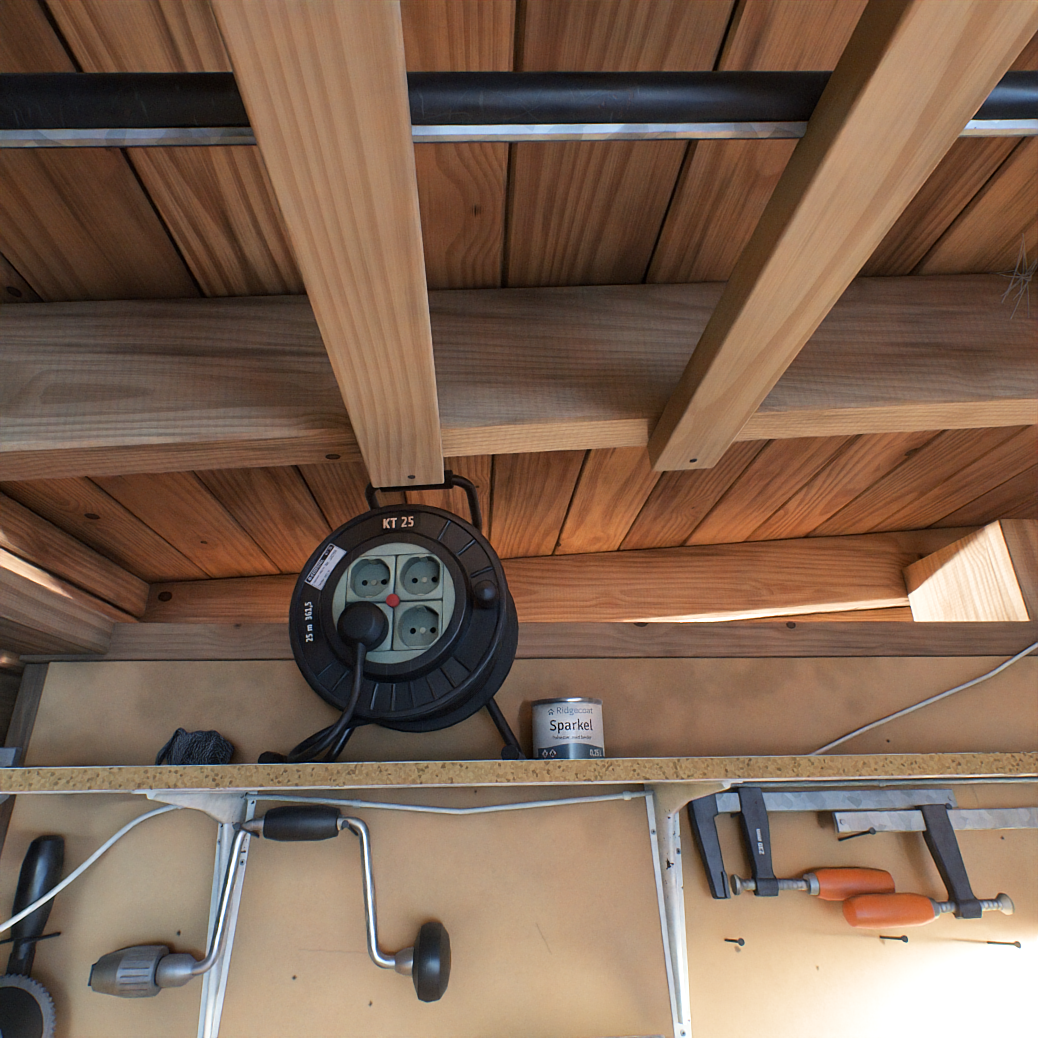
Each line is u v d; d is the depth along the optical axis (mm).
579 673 796
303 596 635
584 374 488
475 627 611
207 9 320
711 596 1124
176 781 484
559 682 790
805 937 705
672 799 685
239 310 490
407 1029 653
